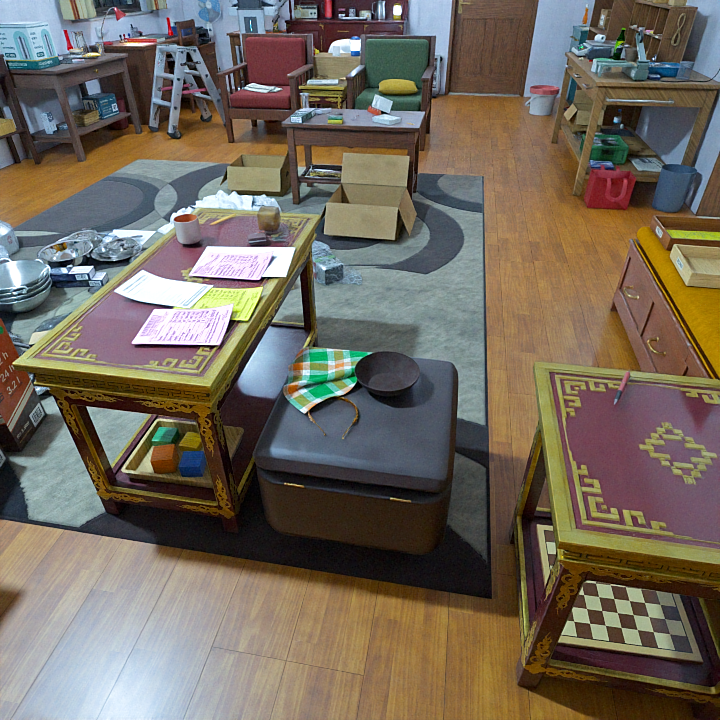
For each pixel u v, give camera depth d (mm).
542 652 1133
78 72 4533
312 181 3716
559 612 1038
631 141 4445
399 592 1430
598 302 2669
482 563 1490
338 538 1391
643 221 3523
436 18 6679
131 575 1474
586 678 1163
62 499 1678
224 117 5609
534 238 3309
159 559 1514
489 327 2487
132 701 1219
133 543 1556
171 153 4896
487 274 2920
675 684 1126
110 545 1551
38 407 1941
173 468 1602
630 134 4689
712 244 2066
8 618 1377
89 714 1198
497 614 1380
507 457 1824
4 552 1534
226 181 4210
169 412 1314
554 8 6408
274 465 1273
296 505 1340
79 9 5049
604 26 5104
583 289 2778
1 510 1644
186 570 1485
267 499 1359
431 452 1265
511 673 1264
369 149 4973
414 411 1381
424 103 4675
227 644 1321
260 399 1896
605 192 3551
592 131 3662
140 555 1524
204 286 1546
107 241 3275
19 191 4066
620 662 1171
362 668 1275
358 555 1512
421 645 1317
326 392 1440
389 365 1511
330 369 1523
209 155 4837
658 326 2019
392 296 2712
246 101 4942
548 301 2680
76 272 2757
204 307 1452
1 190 4086
